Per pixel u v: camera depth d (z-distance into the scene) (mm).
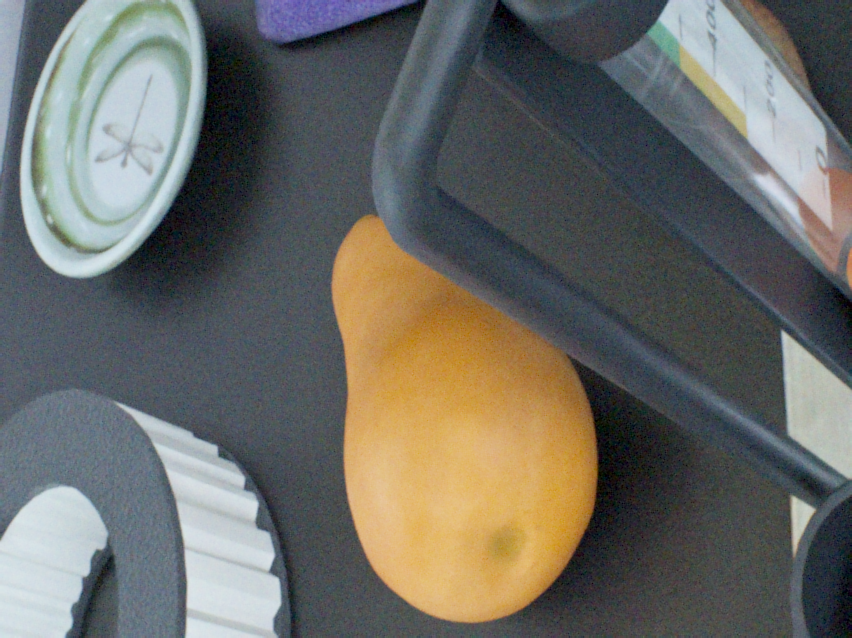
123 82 556
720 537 387
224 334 508
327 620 456
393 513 370
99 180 552
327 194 493
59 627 515
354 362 407
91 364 546
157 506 438
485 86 464
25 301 577
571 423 375
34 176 557
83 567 515
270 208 507
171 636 424
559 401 373
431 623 434
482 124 461
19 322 577
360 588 452
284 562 471
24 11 630
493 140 458
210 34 545
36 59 608
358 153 489
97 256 521
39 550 500
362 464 376
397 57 488
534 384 370
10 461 483
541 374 373
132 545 440
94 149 557
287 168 507
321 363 479
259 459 486
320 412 475
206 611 439
